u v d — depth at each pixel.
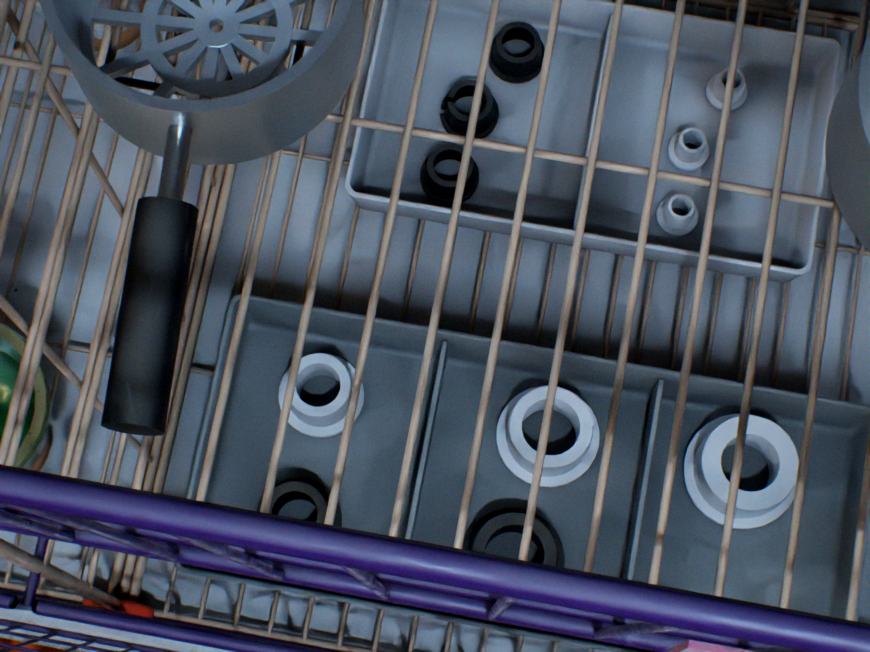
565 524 0.810
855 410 0.794
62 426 0.840
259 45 0.871
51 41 0.464
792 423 0.821
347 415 0.440
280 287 0.857
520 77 0.859
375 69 0.839
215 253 0.846
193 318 0.837
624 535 0.809
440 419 0.822
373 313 0.446
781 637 0.251
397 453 0.818
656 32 0.859
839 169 0.439
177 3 0.462
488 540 0.786
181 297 0.413
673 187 0.850
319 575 0.427
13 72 0.498
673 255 0.821
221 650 0.814
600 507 0.434
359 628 0.816
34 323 0.570
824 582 0.803
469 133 0.458
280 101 0.423
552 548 0.780
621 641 0.424
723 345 0.850
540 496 0.813
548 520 0.810
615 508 0.812
